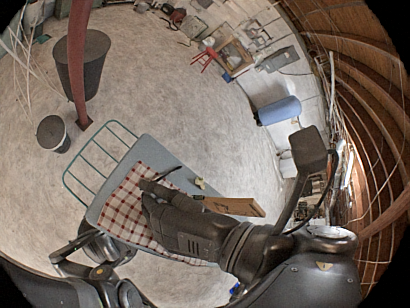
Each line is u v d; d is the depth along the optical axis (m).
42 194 0.514
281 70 2.579
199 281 1.238
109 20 1.119
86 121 0.882
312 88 2.400
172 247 0.120
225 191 1.972
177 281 1.064
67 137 0.678
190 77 2.053
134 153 0.398
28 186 0.414
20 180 0.351
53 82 0.661
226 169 2.102
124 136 1.178
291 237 0.064
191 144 1.730
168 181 0.454
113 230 0.287
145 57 1.517
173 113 1.646
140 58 1.457
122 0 1.175
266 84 3.120
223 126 2.323
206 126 2.011
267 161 3.529
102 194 0.302
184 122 1.735
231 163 2.232
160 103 1.545
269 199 3.178
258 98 3.595
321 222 2.975
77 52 0.281
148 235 0.353
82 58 0.342
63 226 0.577
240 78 3.362
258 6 1.488
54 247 0.420
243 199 0.366
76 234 0.637
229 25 2.131
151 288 0.846
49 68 0.590
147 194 0.172
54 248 0.415
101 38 0.557
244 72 2.921
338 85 1.308
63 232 0.554
